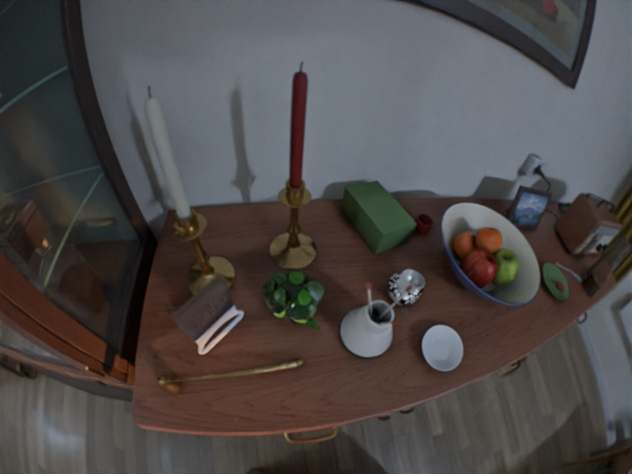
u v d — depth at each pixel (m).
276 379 0.342
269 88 0.404
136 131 0.404
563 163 0.620
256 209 0.570
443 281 0.475
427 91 0.435
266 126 0.463
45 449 0.488
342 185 0.608
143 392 0.294
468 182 0.652
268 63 0.367
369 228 0.503
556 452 0.649
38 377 0.772
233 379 0.334
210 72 0.358
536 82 0.392
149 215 0.576
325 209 0.585
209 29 0.298
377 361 0.368
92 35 0.226
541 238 0.595
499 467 0.717
